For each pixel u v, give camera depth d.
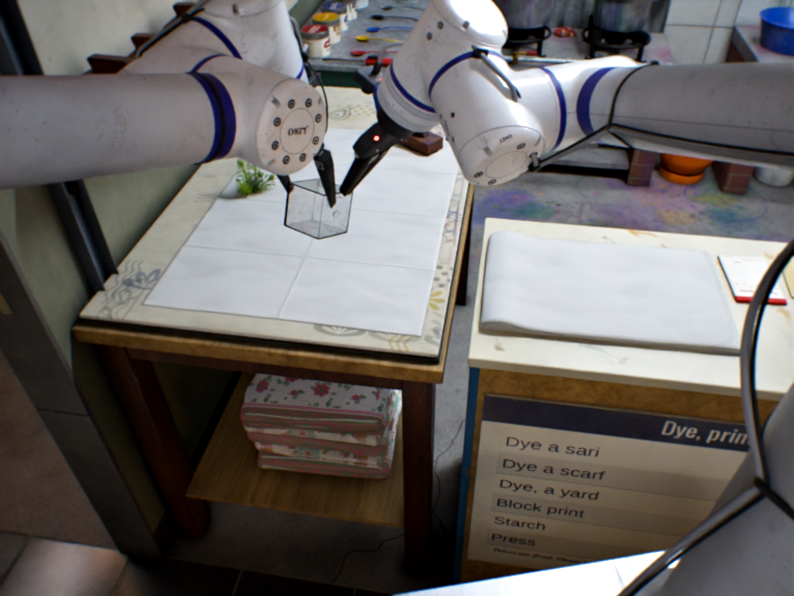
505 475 1.272
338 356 1.179
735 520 0.415
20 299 1.126
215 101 0.611
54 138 0.497
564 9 3.213
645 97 0.626
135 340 1.229
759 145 0.513
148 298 1.270
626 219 2.941
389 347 1.166
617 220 2.935
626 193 3.113
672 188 3.147
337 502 1.597
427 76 0.771
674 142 0.578
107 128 0.529
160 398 1.450
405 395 1.238
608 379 1.069
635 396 1.086
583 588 0.948
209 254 1.380
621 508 1.282
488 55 0.733
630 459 1.181
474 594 0.943
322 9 2.300
